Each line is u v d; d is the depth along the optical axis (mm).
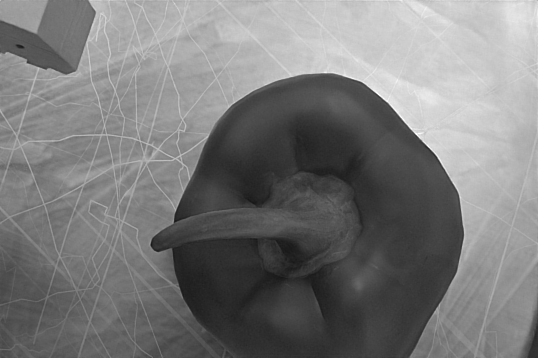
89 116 467
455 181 467
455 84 473
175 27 474
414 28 476
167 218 461
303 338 392
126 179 463
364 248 394
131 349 453
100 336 453
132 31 473
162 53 472
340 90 403
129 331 454
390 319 390
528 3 479
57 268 457
